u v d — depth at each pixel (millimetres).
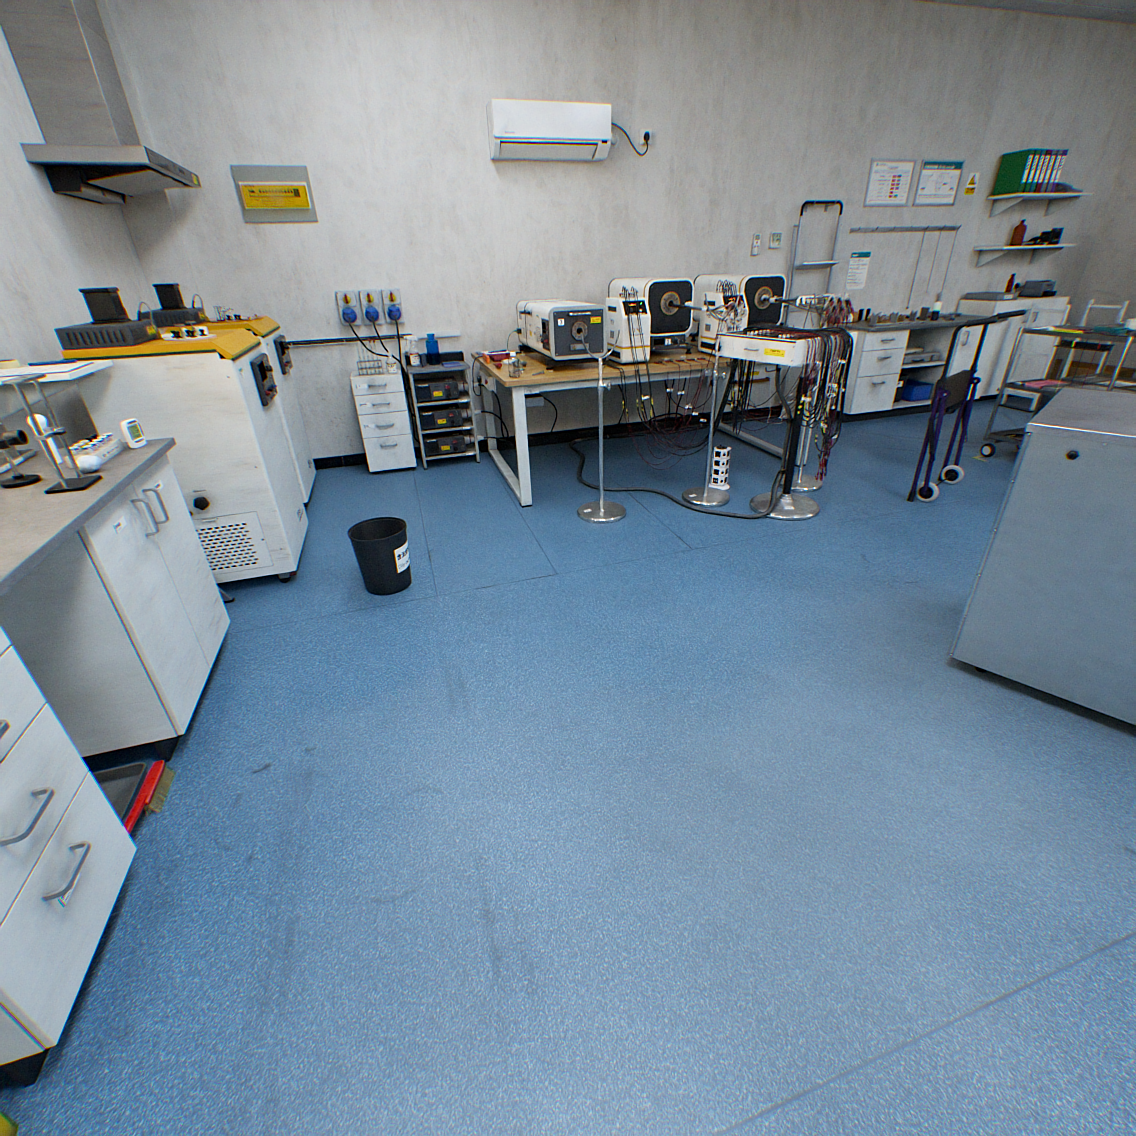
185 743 1817
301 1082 1046
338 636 2325
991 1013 1107
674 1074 1039
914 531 3028
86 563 1435
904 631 2231
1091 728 1752
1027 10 4402
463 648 2224
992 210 5088
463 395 4218
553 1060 1063
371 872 1407
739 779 1623
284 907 1336
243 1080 1051
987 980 1157
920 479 3718
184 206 3421
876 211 4773
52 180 2581
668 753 1717
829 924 1263
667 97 3940
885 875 1359
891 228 4878
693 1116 987
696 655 2138
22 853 1030
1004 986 1146
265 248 3630
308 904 1341
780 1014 1116
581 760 1703
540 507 3495
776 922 1271
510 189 3897
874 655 2104
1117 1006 1110
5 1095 1043
